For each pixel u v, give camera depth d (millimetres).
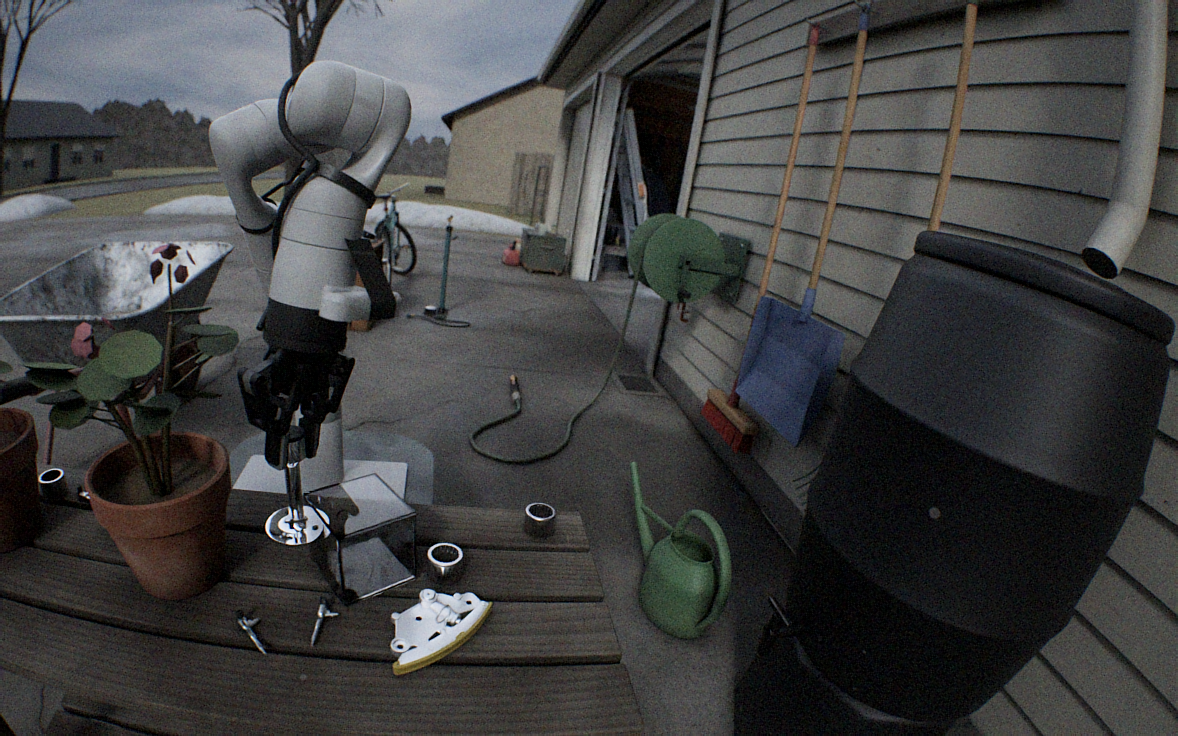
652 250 1971
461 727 349
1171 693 471
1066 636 708
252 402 409
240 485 946
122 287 1491
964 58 878
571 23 4535
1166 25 428
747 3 2040
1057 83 733
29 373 267
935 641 589
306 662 368
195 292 1392
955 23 967
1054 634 550
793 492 1651
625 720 378
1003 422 505
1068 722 652
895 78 1206
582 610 487
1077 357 452
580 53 5416
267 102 560
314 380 468
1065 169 751
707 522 1150
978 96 945
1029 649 560
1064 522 482
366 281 419
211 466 431
